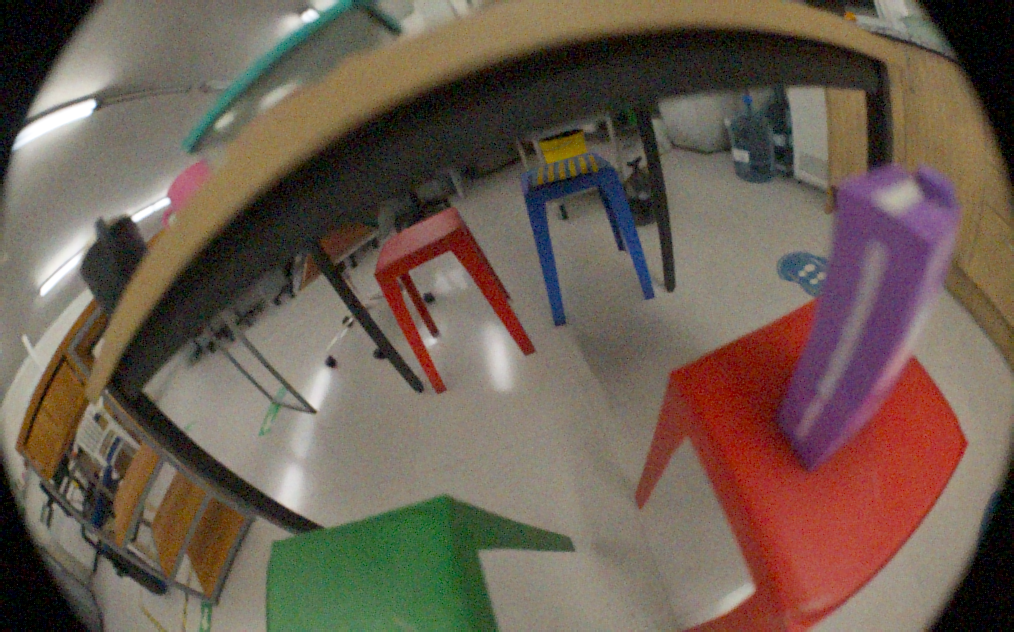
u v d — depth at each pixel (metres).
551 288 1.002
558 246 1.506
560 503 0.632
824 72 0.106
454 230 0.817
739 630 0.139
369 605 0.191
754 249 0.978
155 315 0.144
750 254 0.968
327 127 0.095
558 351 0.992
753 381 0.230
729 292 0.886
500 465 0.761
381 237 3.051
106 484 0.492
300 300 2.640
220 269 0.142
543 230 0.901
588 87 0.125
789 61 0.108
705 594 0.365
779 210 1.086
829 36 0.067
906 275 0.056
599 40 0.114
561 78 0.122
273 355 1.923
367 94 0.091
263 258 0.146
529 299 1.260
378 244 2.755
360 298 1.456
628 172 1.999
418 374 1.158
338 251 1.144
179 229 0.097
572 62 0.117
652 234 1.298
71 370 0.281
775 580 0.112
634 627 0.372
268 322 2.637
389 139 0.128
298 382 1.474
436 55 0.087
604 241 1.393
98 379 0.124
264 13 1.202
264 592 0.579
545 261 0.954
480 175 3.391
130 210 2.108
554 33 0.087
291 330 2.129
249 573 0.640
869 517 0.093
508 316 0.949
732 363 0.253
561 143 1.540
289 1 1.262
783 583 0.107
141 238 0.181
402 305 0.872
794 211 1.039
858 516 0.101
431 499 0.269
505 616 0.466
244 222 0.132
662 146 2.272
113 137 0.829
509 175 3.033
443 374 1.107
